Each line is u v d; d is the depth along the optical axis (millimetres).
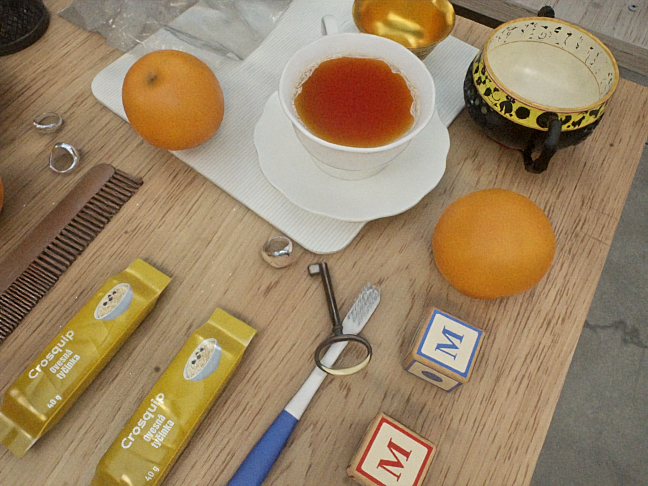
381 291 312
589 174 360
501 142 339
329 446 267
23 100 386
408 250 327
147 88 307
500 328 301
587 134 326
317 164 347
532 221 259
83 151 362
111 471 243
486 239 258
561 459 1048
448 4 388
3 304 303
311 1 445
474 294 274
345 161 305
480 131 379
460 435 271
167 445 249
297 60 323
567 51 356
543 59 372
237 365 279
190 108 311
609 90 317
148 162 358
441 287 314
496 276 260
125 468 243
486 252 257
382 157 304
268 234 331
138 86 308
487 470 262
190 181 351
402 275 318
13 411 261
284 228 328
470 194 282
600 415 1093
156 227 332
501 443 269
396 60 331
